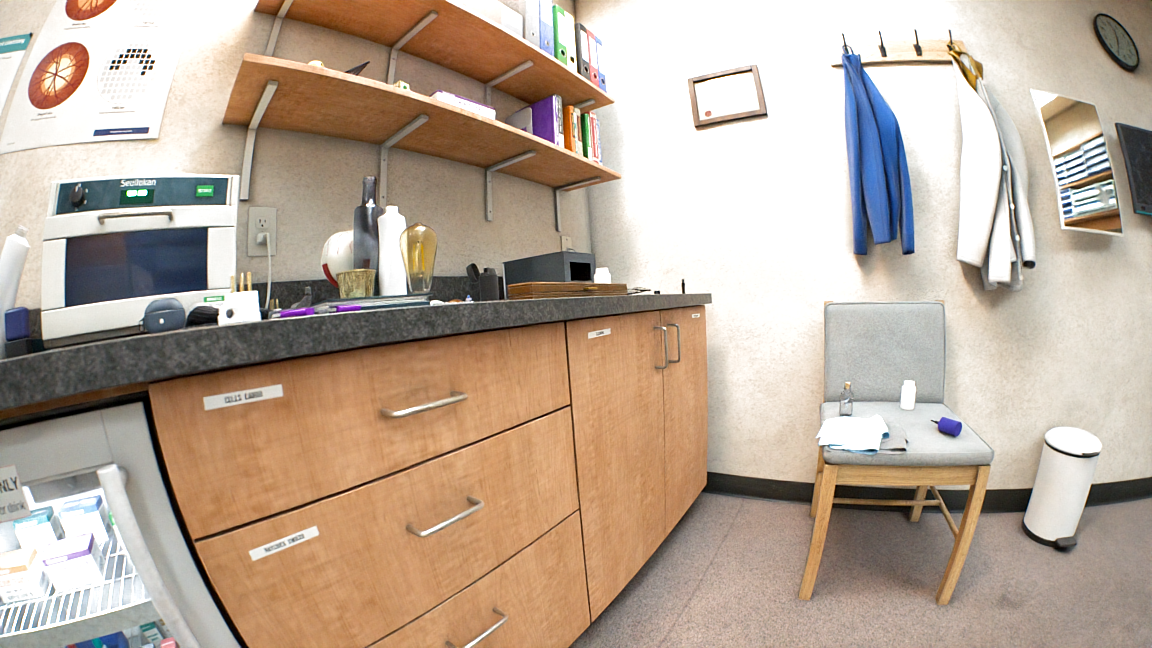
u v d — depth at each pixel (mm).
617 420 864
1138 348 470
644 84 1508
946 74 825
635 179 1608
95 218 214
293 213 720
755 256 1385
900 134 911
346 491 367
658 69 1460
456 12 771
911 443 730
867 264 1159
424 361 462
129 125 324
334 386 361
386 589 388
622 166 1631
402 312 409
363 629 350
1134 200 378
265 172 643
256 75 432
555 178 1419
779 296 1356
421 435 455
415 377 450
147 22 253
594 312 737
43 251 140
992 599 555
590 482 775
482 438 541
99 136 265
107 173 310
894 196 970
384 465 408
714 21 1277
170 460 205
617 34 1529
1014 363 865
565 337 712
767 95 1242
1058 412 747
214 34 424
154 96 354
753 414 1464
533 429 633
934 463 668
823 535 827
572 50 1193
